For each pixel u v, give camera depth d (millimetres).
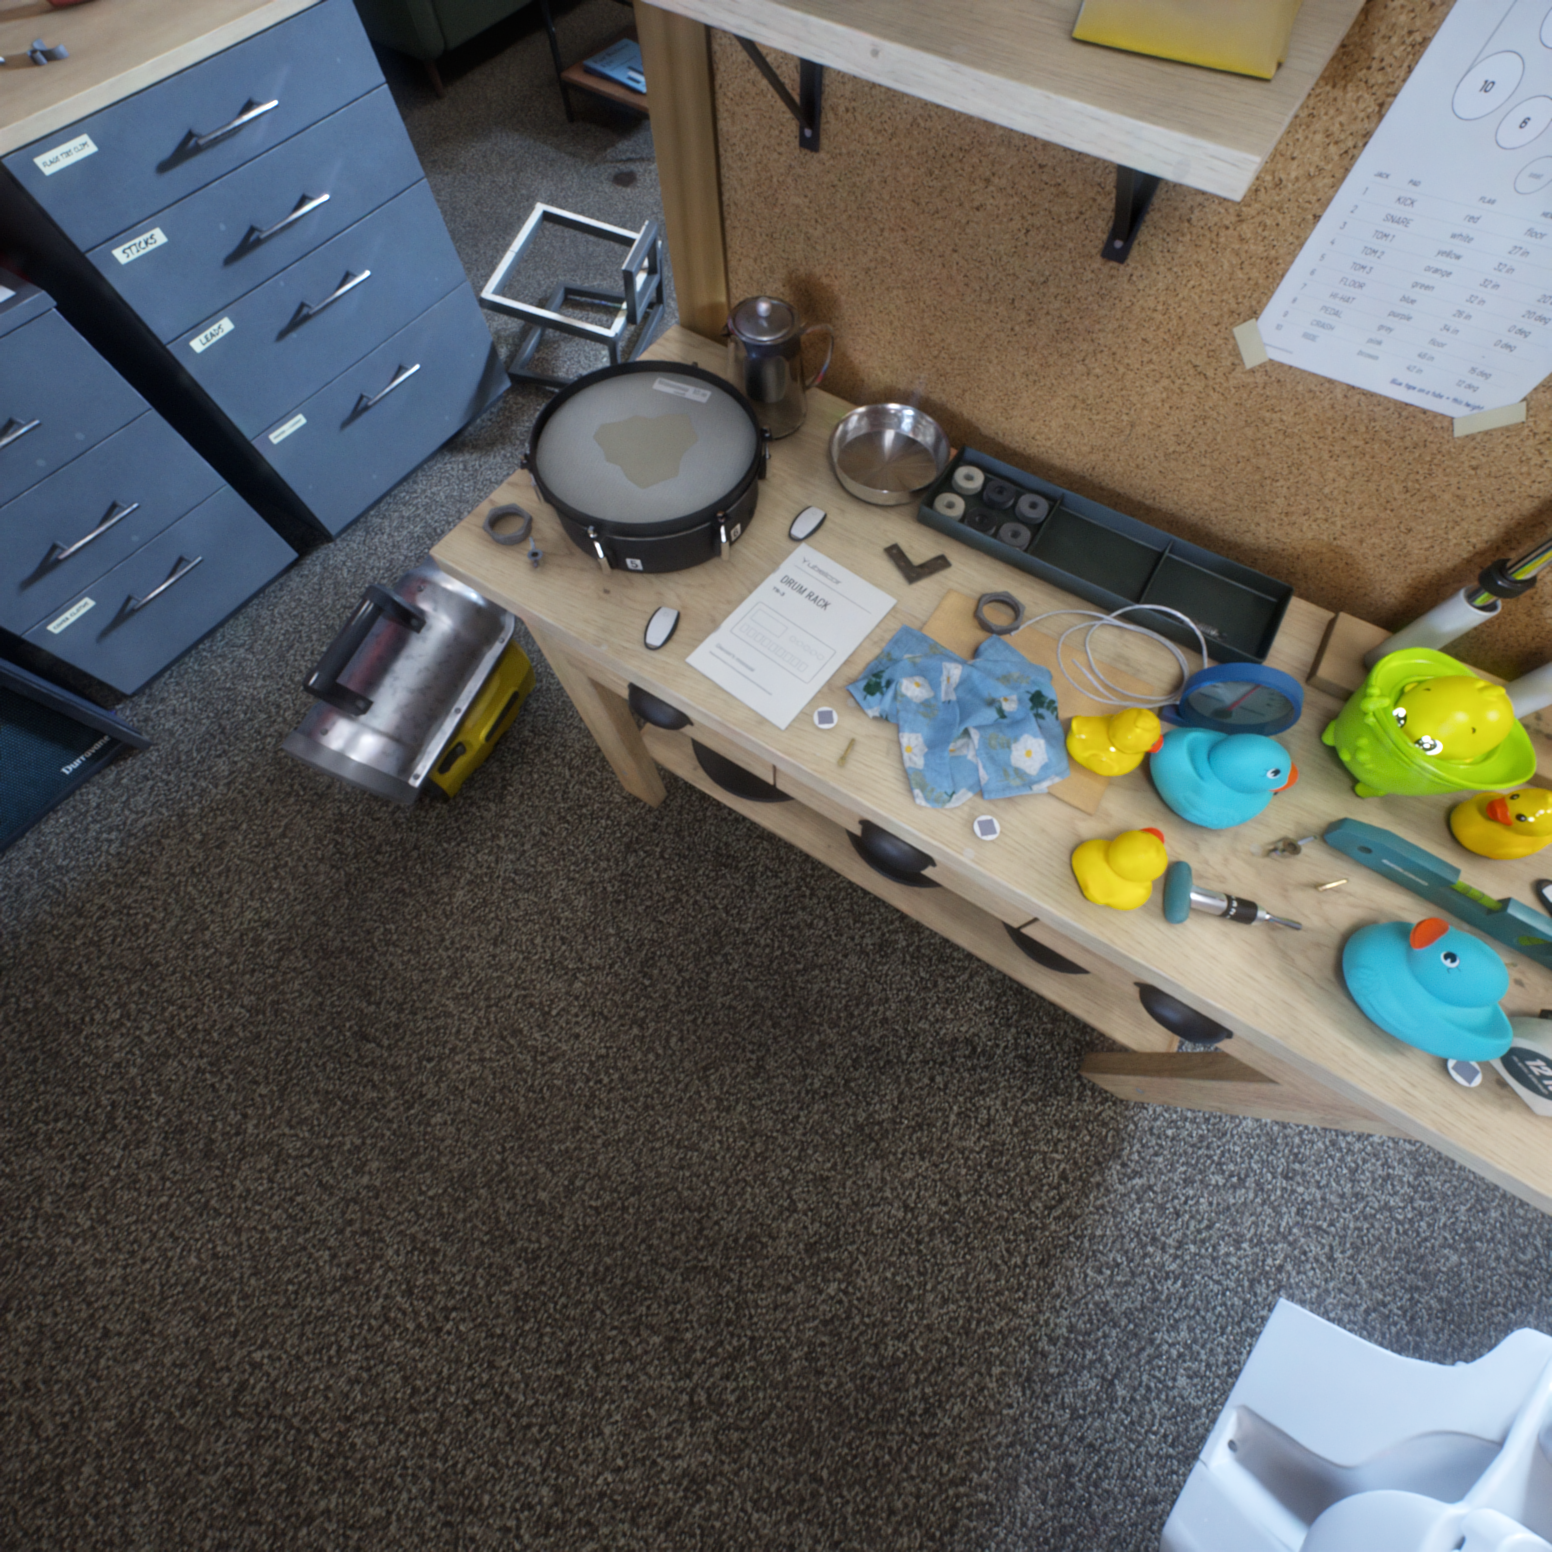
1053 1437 1098
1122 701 714
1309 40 408
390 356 1642
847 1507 1061
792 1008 1349
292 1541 1041
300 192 1346
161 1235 1189
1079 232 634
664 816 1508
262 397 1458
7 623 1310
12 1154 1236
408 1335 1137
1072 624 762
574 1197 1216
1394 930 584
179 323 1287
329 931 1397
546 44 2856
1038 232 652
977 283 716
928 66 403
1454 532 665
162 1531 1045
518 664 1503
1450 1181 1251
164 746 1558
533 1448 1083
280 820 1491
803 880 1454
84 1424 1092
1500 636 719
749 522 803
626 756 1254
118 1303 1152
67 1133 1249
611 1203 1213
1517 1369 855
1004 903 744
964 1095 1291
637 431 767
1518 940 621
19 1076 1285
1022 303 708
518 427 1983
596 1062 1305
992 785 670
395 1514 1053
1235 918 617
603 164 2524
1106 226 620
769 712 707
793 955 1390
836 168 704
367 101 1368
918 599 773
